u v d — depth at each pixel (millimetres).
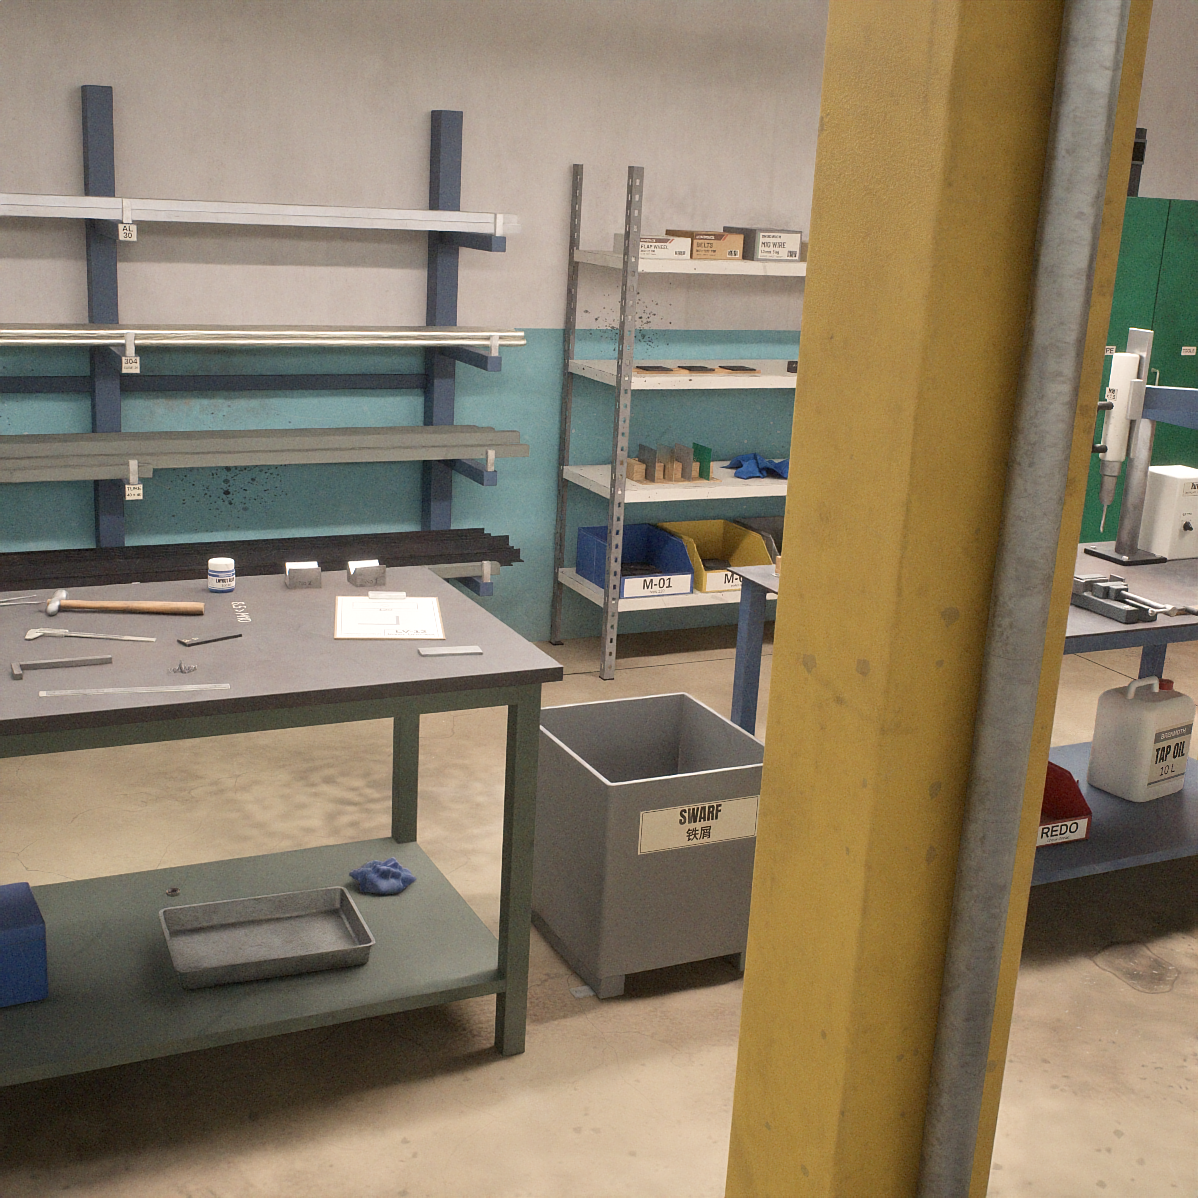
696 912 3444
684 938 3449
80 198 4626
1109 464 3917
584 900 3407
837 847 579
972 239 507
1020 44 495
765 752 622
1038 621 530
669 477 5608
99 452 4806
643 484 5536
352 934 3264
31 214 4549
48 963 3085
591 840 3352
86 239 4880
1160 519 4353
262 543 5236
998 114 498
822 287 563
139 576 4912
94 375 4922
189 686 2723
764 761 623
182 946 3178
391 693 2813
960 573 542
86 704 2611
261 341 4911
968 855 558
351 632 3079
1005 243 513
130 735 2653
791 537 594
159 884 3446
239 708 2694
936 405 518
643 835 3325
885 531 539
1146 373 3865
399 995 3040
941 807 567
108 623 3065
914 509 527
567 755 3437
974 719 563
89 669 2788
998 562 534
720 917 3478
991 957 564
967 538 539
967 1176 592
